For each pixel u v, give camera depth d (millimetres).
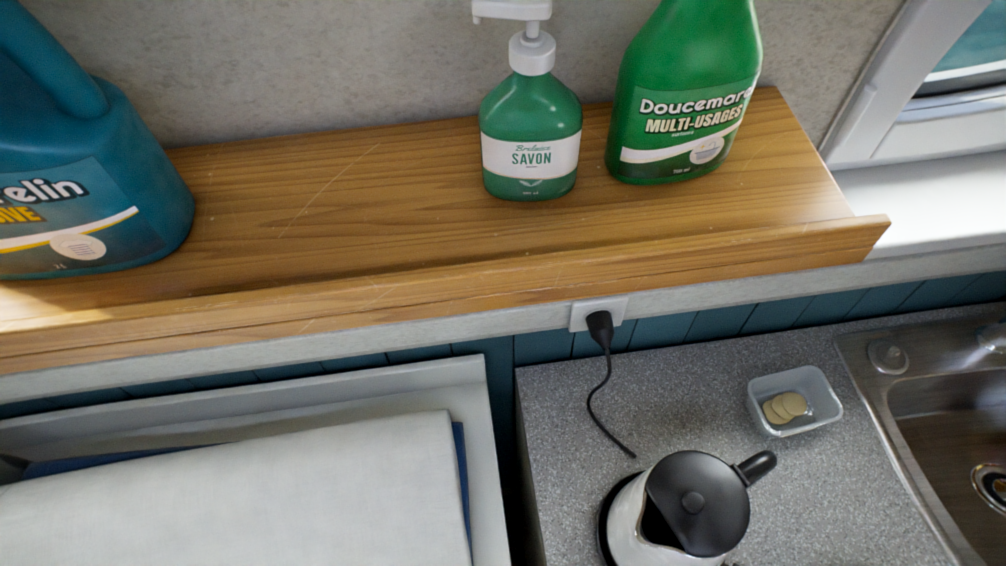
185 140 524
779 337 1011
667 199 484
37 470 808
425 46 483
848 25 524
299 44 464
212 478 771
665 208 478
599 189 490
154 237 431
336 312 421
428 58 493
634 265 427
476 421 931
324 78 494
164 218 430
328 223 472
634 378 970
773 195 486
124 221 407
